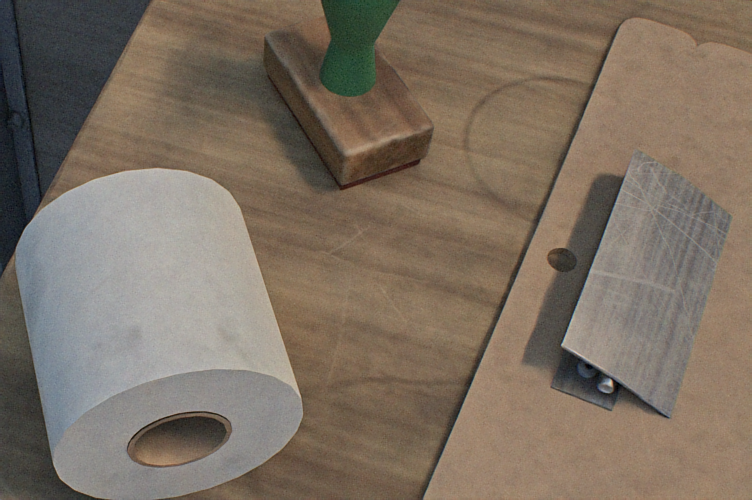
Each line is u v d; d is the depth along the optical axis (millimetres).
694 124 426
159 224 328
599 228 402
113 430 318
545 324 383
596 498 351
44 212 341
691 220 396
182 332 310
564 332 381
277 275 397
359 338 384
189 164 422
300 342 384
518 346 379
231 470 350
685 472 355
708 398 368
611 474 355
